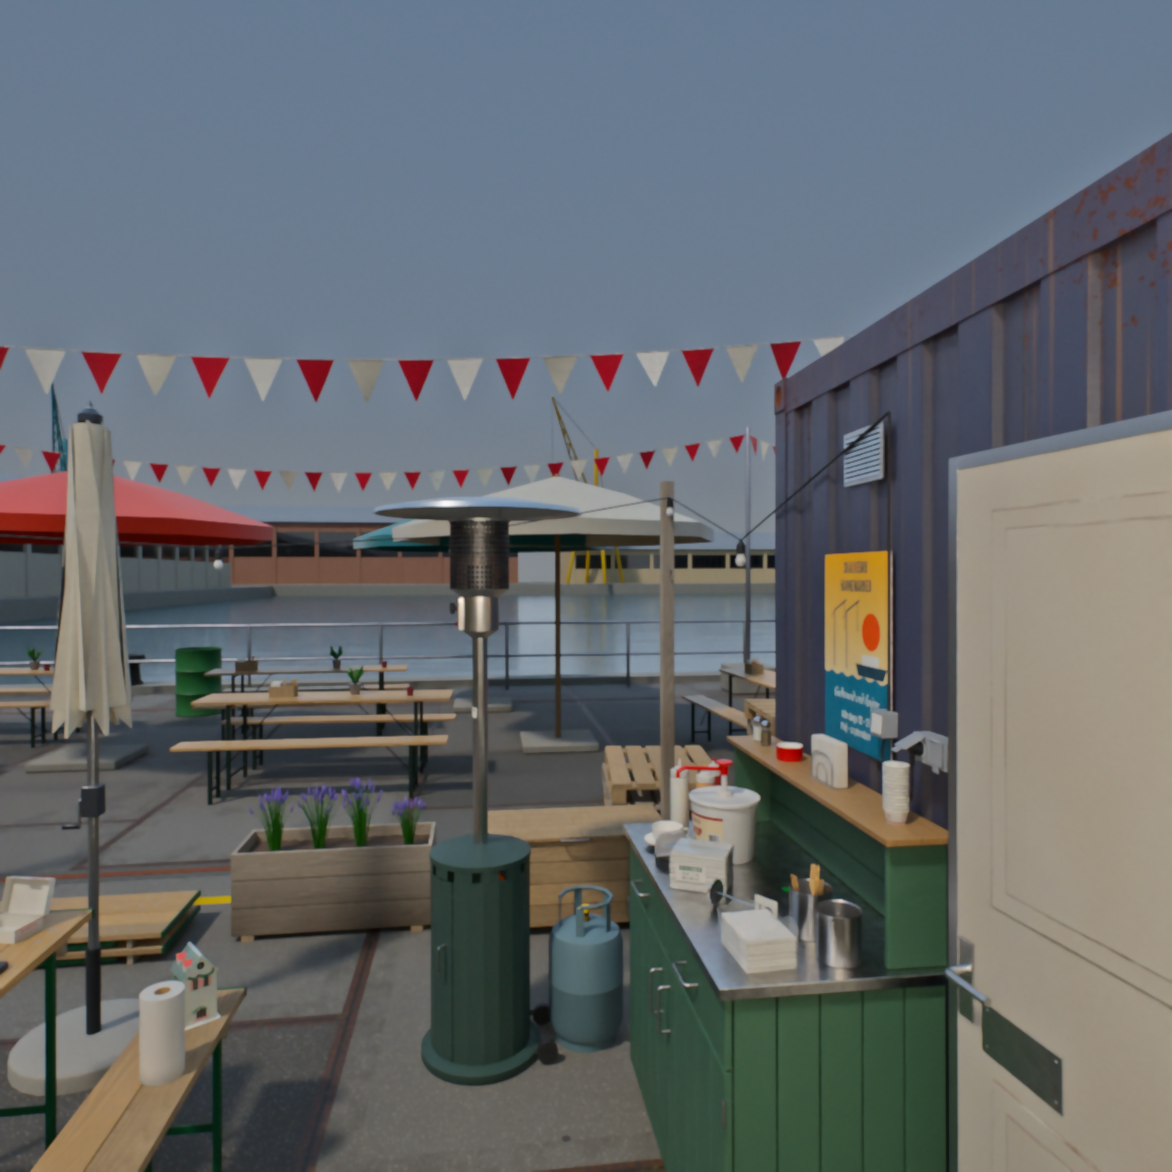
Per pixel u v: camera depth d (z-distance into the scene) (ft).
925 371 6.723
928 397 6.710
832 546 8.530
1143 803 4.082
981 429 5.949
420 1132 8.734
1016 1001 4.964
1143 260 4.582
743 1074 5.999
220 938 13.412
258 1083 9.588
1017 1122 4.949
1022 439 5.591
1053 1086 4.680
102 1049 9.882
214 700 22.834
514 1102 9.220
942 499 6.551
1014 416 5.674
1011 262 5.595
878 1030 6.135
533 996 11.525
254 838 14.404
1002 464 5.051
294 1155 8.402
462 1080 9.518
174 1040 7.206
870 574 7.609
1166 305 4.361
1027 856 4.842
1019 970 4.938
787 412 9.633
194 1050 7.656
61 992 11.713
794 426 9.457
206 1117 8.997
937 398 6.618
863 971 6.156
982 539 5.228
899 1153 6.165
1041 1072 4.767
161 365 18.322
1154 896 4.027
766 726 9.360
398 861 13.585
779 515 9.893
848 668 8.069
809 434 9.159
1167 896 3.959
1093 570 4.368
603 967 10.118
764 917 6.544
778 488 9.923
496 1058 9.685
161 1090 7.068
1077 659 4.474
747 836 8.438
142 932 12.521
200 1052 7.623
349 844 14.319
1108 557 4.275
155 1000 7.131
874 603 7.535
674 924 7.509
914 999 6.170
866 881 7.433
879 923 7.000
